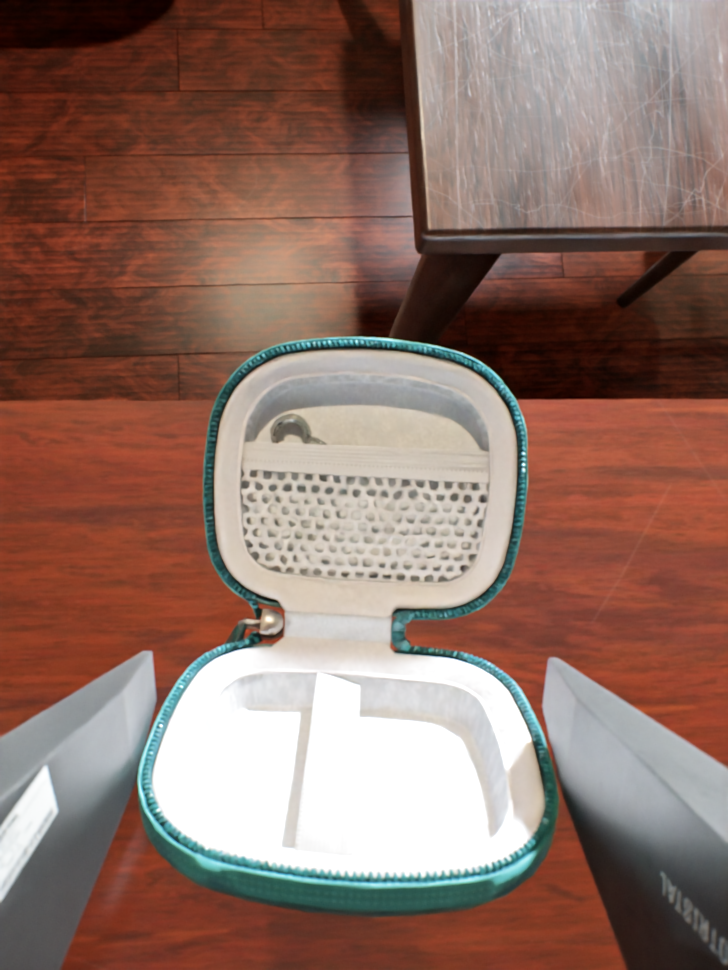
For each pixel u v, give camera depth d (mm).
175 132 1120
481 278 502
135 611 305
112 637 303
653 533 326
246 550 153
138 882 295
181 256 1101
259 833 115
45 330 1074
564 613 319
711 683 322
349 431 158
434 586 153
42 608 302
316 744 125
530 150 354
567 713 110
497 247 360
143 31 1133
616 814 95
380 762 132
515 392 1121
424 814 121
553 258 1148
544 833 104
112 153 1109
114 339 1081
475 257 454
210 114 1127
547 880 307
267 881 96
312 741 125
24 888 84
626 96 361
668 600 324
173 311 1092
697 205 358
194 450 314
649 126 360
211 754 131
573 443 328
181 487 312
